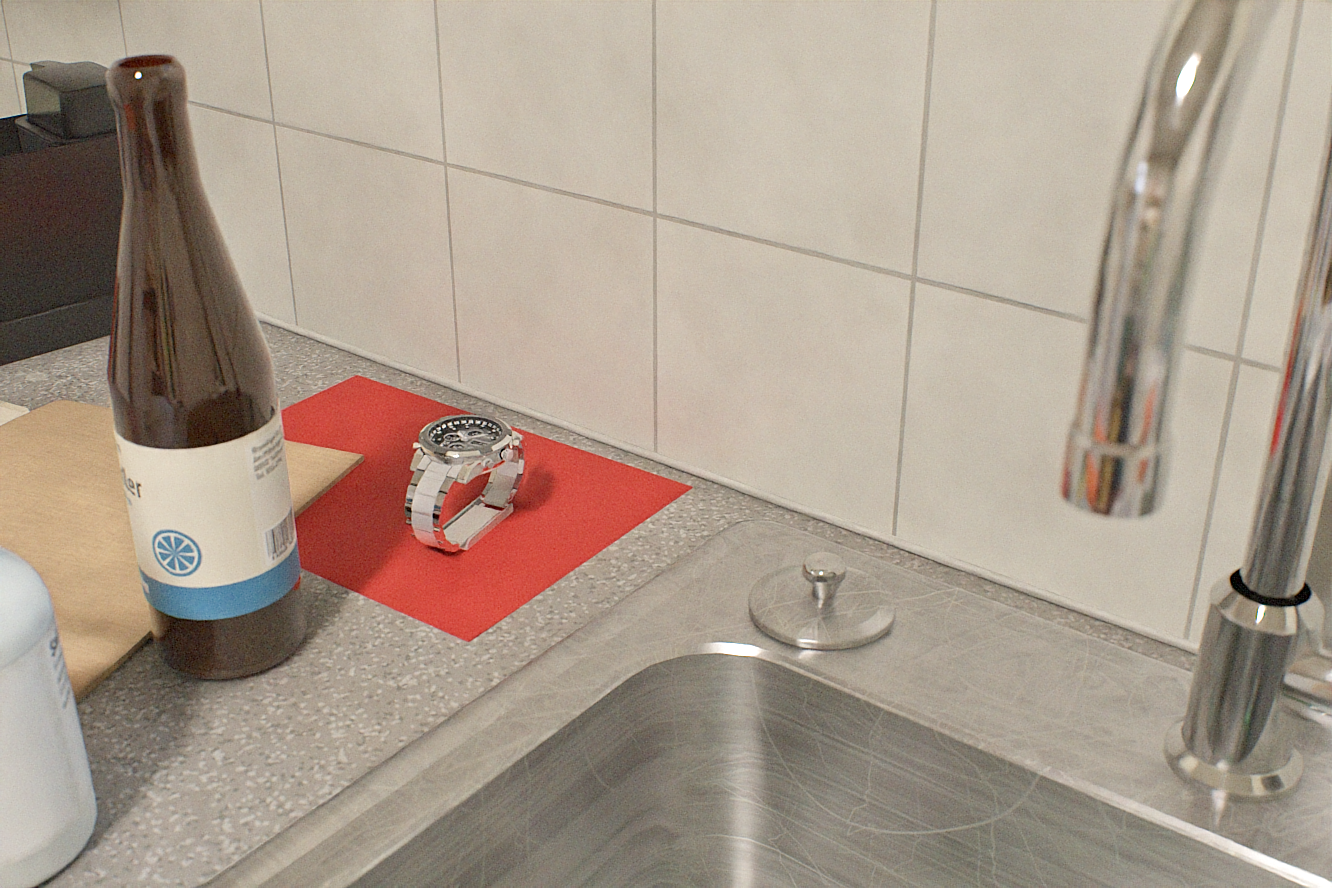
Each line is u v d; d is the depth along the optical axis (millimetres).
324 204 940
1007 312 672
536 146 812
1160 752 607
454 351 914
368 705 641
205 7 943
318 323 988
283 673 661
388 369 950
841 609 687
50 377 941
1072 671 657
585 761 648
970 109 647
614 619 692
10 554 529
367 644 681
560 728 629
